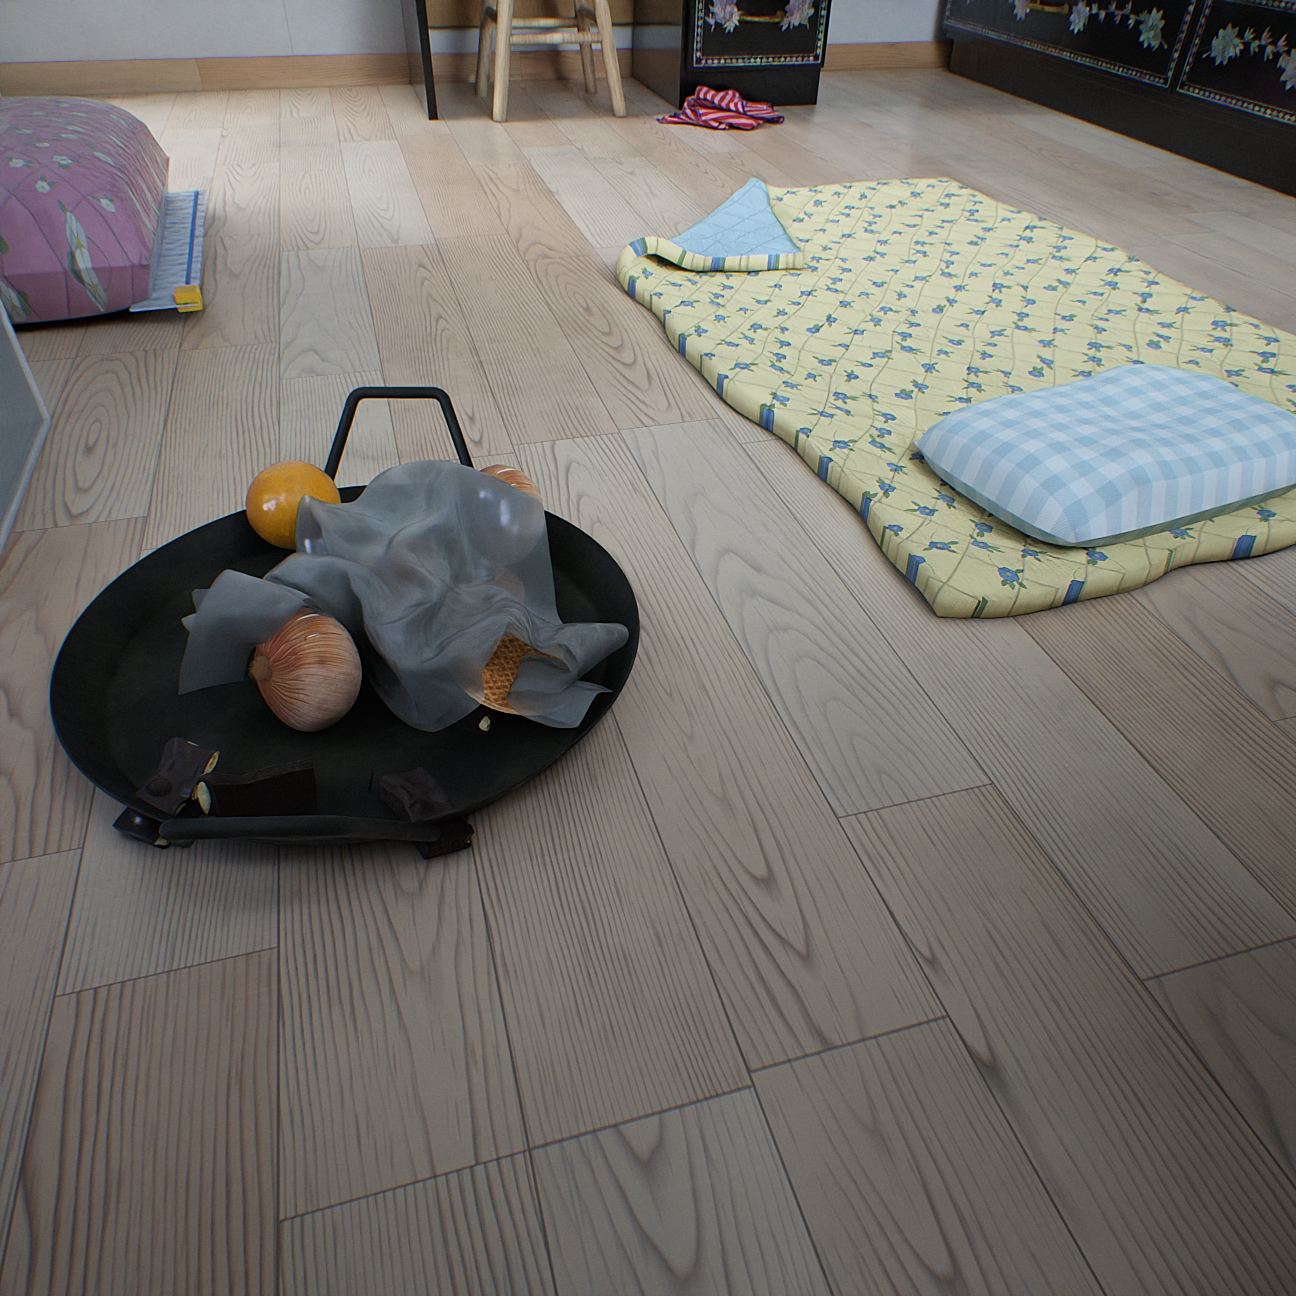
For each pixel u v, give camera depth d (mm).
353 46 2278
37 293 1103
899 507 848
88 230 1084
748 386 1030
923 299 1268
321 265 1357
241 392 1047
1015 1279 413
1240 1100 474
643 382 1086
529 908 550
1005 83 2412
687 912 551
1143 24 1932
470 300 1267
